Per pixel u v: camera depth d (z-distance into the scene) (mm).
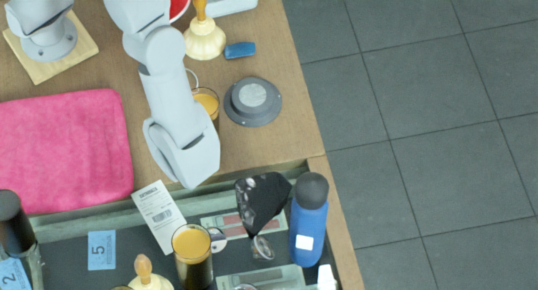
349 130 2796
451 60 2867
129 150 1753
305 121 1759
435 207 2660
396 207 2672
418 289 2559
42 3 1738
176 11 1863
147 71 1436
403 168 2724
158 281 1590
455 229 2624
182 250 1538
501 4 2939
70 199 1714
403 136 2769
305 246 1541
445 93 2819
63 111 1798
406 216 2656
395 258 2605
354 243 2637
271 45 1842
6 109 1813
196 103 1511
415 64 2874
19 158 1764
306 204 1431
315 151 1729
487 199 2654
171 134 1482
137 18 1350
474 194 2665
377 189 2702
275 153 1736
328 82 2877
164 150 1506
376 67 2883
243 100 1764
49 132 1782
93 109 1797
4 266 1690
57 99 1811
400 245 2620
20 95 1850
